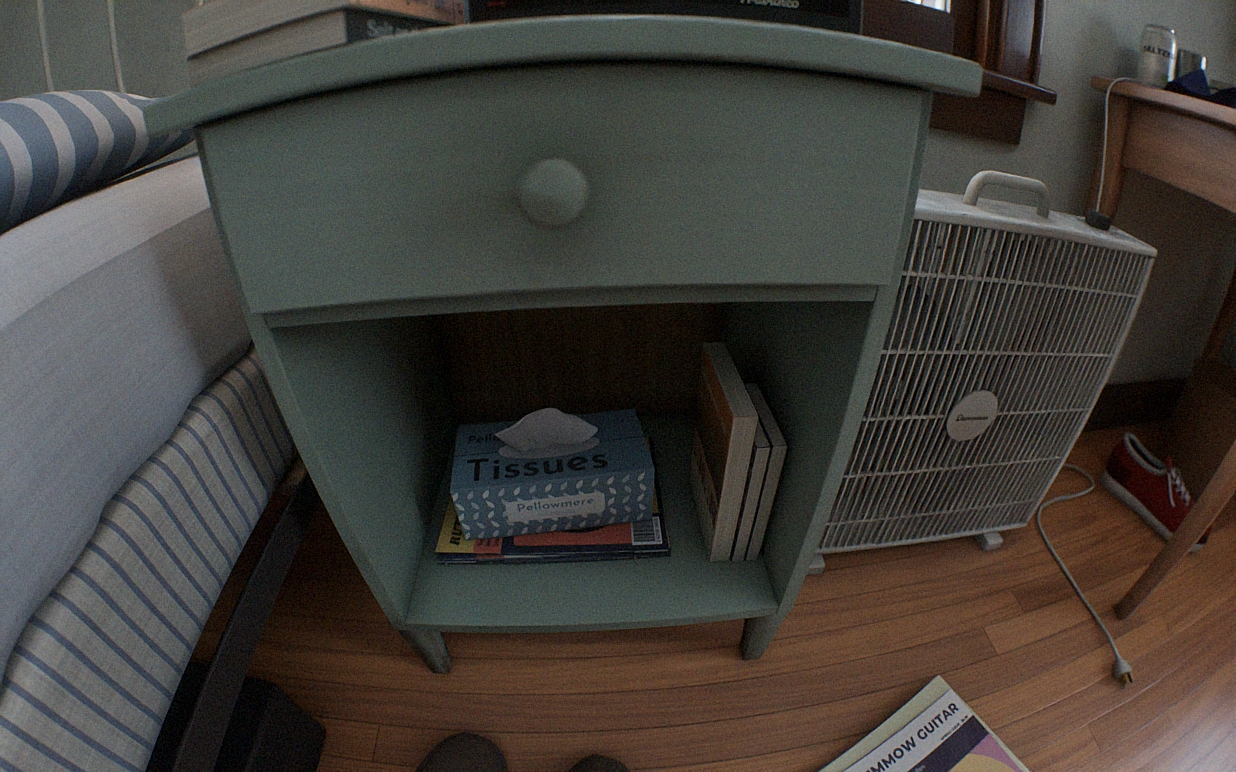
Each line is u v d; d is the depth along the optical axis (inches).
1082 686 18.52
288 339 12.73
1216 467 24.88
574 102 8.89
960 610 24.39
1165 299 30.24
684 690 22.35
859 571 27.63
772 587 20.92
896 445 27.63
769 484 19.55
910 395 21.66
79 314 8.47
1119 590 22.88
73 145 8.51
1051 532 28.04
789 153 9.58
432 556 22.57
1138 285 18.06
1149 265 17.22
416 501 22.69
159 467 11.55
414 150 9.14
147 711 8.78
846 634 24.22
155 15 16.84
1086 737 16.08
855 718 20.19
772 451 18.57
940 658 22.12
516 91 8.69
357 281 10.57
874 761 17.45
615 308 27.57
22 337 6.71
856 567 27.90
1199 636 18.00
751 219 10.36
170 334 12.08
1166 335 32.47
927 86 8.39
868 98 8.90
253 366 16.69
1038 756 16.21
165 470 11.70
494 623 19.70
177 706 14.62
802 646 23.92
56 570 7.31
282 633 23.89
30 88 16.50
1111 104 19.74
